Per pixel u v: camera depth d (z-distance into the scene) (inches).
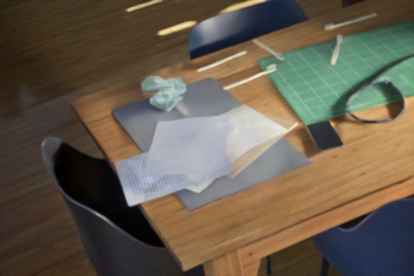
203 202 70.64
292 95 85.62
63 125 151.05
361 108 80.85
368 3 104.79
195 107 86.74
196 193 72.06
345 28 99.05
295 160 74.30
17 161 141.69
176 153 78.35
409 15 99.31
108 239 73.49
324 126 78.57
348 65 89.76
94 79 167.23
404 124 77.13
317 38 97.80
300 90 86.33
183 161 76.85
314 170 72.55
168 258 75.55
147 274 76.18
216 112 84.98
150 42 180.14
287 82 88.48
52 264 114.03
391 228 67.70
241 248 69.05
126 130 84.61
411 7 101.35
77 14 203.57
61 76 171.18
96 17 199.60
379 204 74.21
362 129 77.51
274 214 67.65
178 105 87.51
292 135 78.55
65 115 154.61
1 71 178.51
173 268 76.61
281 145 77.02
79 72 171.59
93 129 86.22
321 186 70.19
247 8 107.13
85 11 204.64
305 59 92.89
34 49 187.08
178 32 182.74
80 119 89.47
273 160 74.89
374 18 100.27
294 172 72.77
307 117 80.96
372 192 73.10
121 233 72.31
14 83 171.69
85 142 143.87
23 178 136.21
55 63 177.91
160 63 169.17
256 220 67.30
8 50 188.95
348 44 94.58
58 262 114.20
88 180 89.47
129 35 185.78
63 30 195.12
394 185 73.95
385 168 71.13
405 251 69.34
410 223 66.89
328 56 92.61
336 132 77.22
